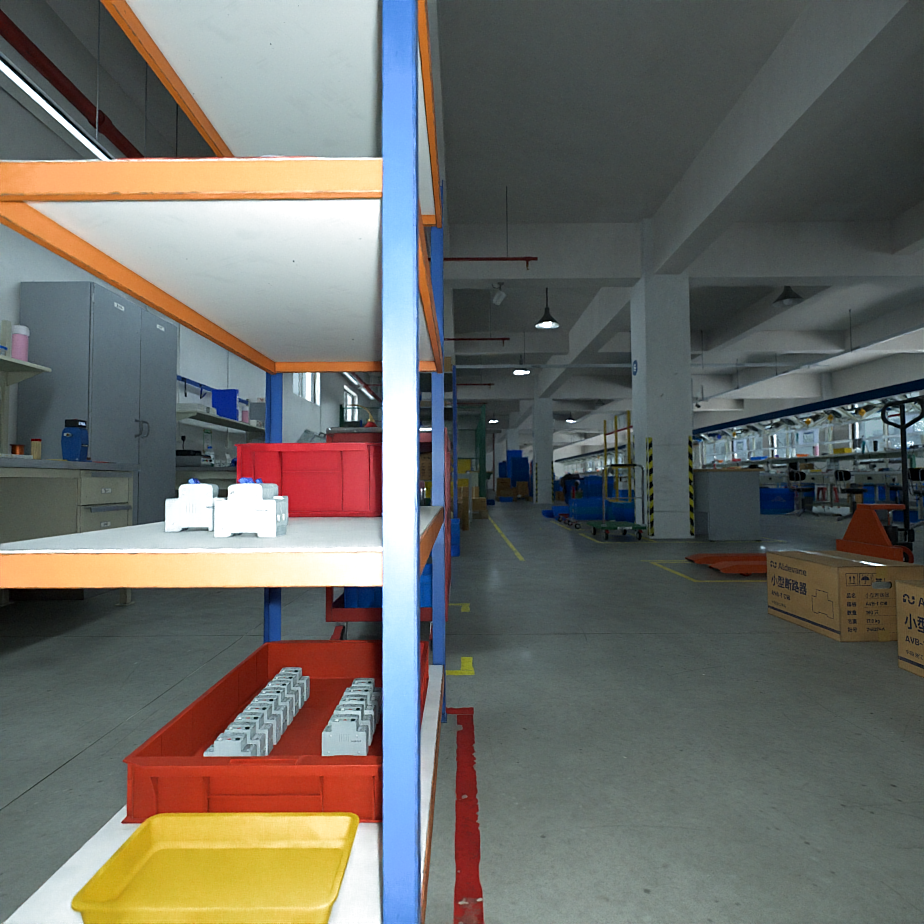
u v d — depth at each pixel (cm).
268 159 57.5
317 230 71.7
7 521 249.0
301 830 74.6
